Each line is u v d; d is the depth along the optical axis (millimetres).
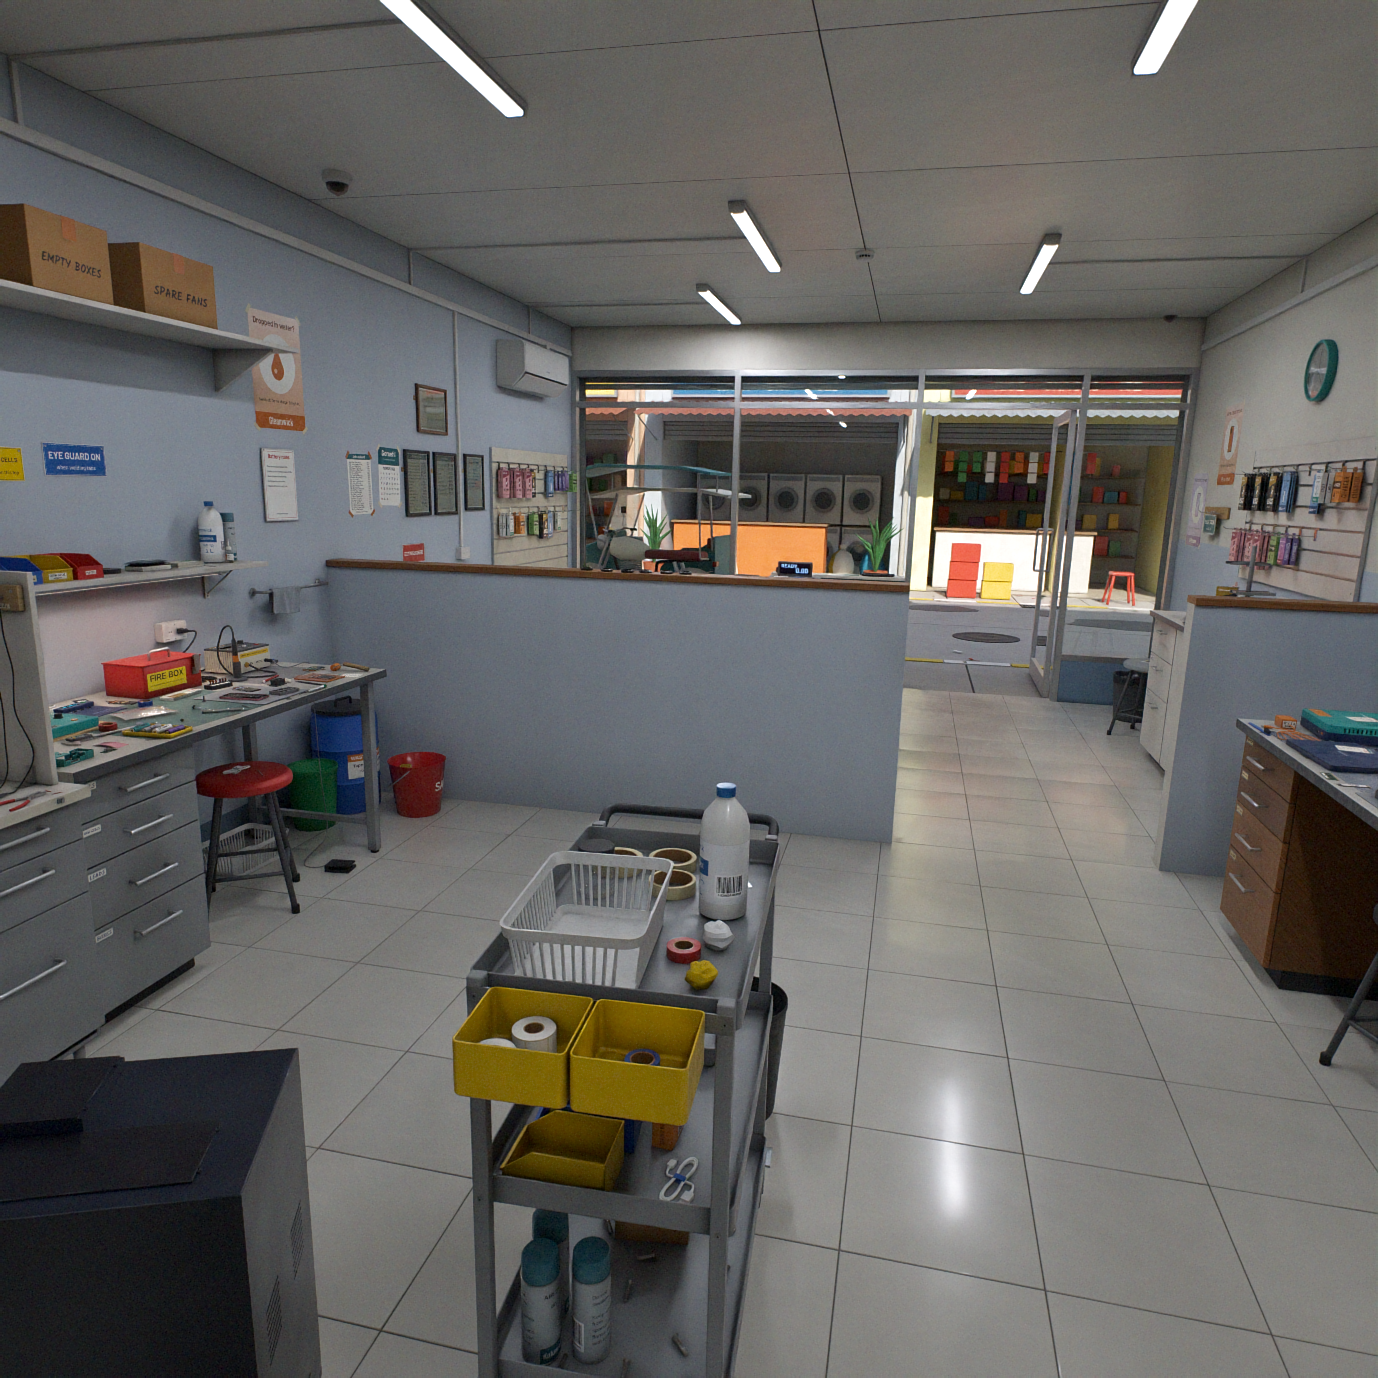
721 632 4203
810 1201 2084
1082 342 6680
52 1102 1335
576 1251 1535
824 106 3085
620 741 4418
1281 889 2970
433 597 4487
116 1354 1221
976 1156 2237
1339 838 2896
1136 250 4787
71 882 2327
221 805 3466
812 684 4157
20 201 2918
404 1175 2134
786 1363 1696
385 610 4558
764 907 1597
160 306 3148
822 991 2960
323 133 3426
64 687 3192
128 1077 1435
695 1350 1578
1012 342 6782
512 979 1358
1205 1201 2111
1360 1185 2171
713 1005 1310
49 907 2271
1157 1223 2043
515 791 4596
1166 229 4404
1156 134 3258
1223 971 3143
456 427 5747
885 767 4158
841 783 4218
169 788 2787
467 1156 2199
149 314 3057
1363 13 2421
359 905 3485
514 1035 1278
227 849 3867
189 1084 1422
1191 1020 2844
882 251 4920
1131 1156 2250
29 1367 1204
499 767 4589
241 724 3028
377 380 4889
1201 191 3848
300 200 4200
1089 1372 1692
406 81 2965
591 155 3591
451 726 4604
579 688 4411
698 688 4280
